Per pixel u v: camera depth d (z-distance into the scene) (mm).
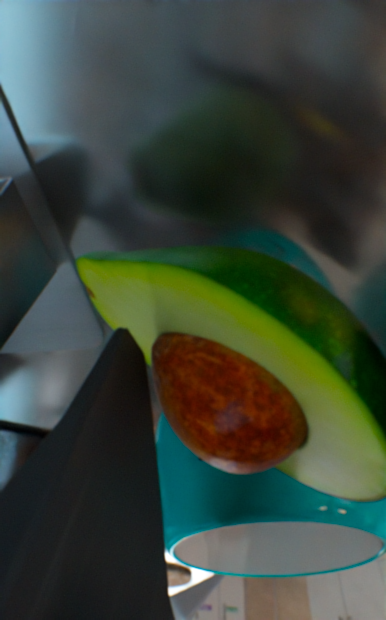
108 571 76
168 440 163
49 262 159
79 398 77
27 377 234
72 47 110
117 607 78
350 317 72
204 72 114
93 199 145
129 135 128
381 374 68
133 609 83
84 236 157
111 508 78
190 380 81
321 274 172
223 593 3420
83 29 106
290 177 138
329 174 137
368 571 2568
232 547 206
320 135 127
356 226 153
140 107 121
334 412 70
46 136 128
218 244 160
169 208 148
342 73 114
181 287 77
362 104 120
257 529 217
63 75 115
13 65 113
